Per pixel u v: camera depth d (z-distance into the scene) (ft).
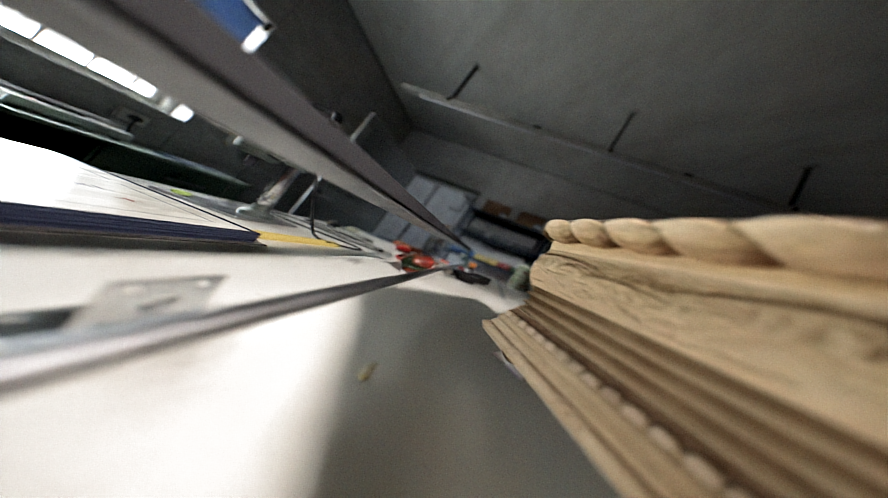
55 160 0.855
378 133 6.261
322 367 0.389
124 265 0.463
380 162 7.109
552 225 0.617
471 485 0.285
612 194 9.278
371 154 6.522
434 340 0.662
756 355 0.245
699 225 0.324
